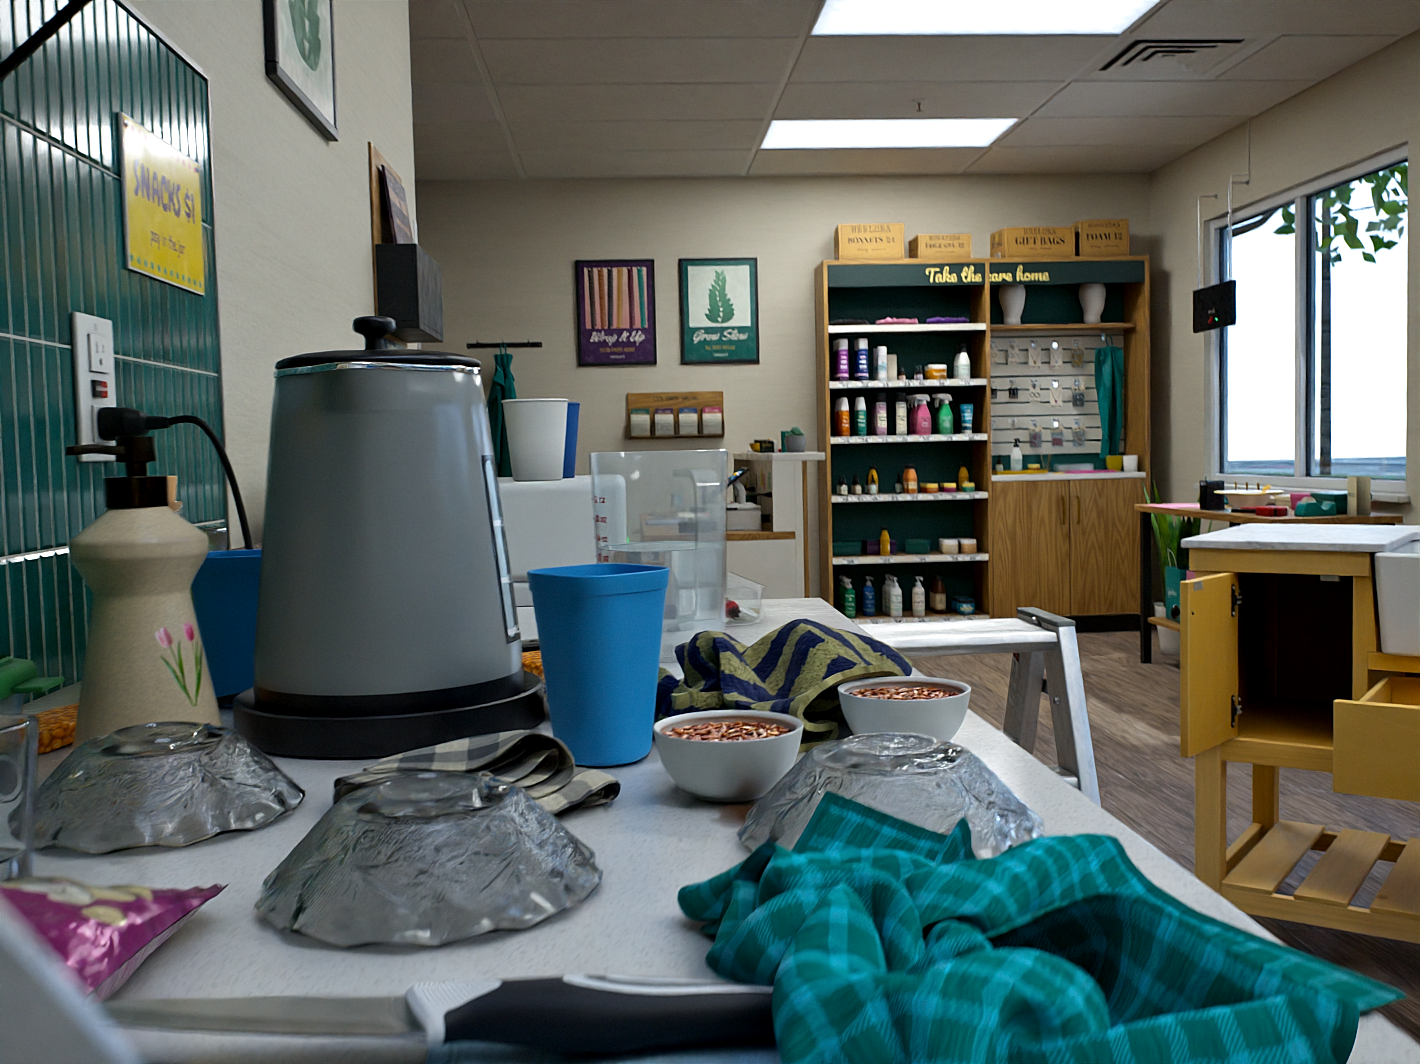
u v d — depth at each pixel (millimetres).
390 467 715
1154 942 338
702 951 421
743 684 738
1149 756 4429
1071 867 427
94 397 1018
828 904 357
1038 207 7475
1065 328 7339
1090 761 2109
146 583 665
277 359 1582
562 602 657
